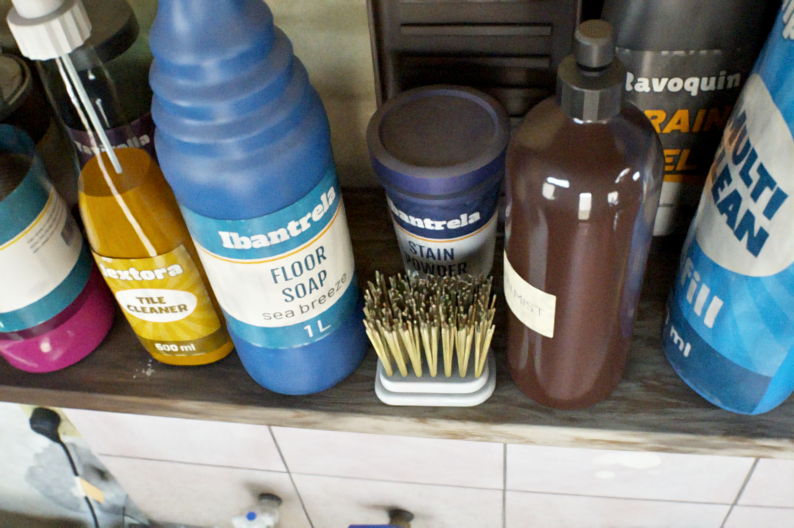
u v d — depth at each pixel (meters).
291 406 0.505
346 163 0.612
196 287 0.475
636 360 0.501
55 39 0.354
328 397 0.506
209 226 0.398
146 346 0.519
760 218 0.373
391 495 1.014
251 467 1.008
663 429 0.468
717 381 0.454
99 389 0.527
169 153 0.379
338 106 0.572
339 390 0.509
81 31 0.362
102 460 1.060
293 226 0.402
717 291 0.416
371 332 0.449
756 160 0.372
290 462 0.981
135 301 0.478
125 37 0.471
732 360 0.432
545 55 0.495
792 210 0.353
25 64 0.548
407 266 0.514
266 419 0.514
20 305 0.484
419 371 0.483
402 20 0.494
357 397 0.504
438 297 0.461
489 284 0.459
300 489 1.038
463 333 0.444
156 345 0.512
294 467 0.990
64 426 1.007
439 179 0.426
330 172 0.411
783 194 0.356
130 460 1.046
